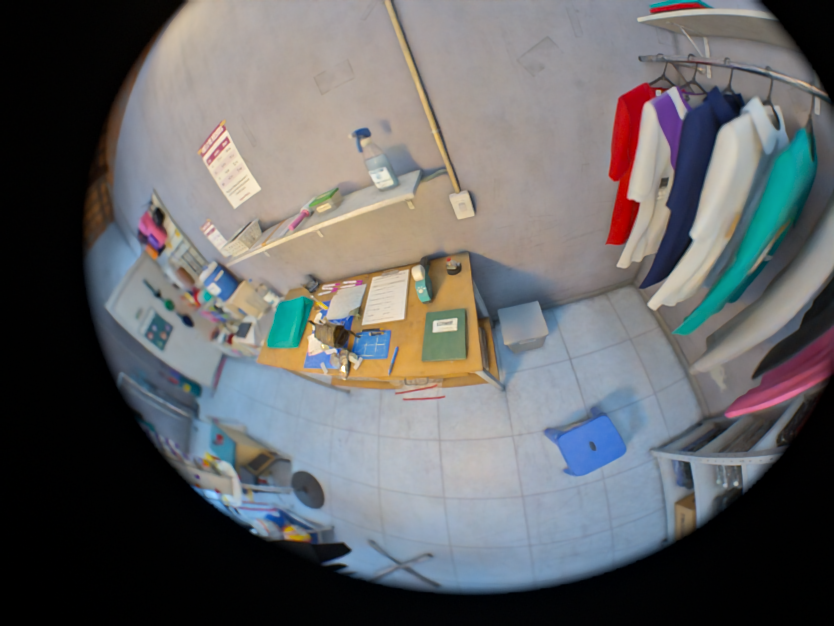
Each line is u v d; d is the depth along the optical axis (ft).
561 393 3.354
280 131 1.863
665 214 1.878
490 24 1.414
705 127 0.867
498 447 2.740
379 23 1.279
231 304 3.498
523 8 1.265
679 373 2.649
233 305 3.553
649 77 1.689
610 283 4.669
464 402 3.670
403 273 3.374
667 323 3.429
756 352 1.031
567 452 1.868
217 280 2.879
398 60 1.618
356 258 3.413
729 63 0.459
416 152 2.362
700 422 1.541
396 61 1.623
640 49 1.437
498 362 4.268
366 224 2.975
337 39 1.303
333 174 2.398
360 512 1.347
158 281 2.768
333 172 2.380
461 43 1.559
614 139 1.826
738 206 0.882
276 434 2.833
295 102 1.680
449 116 2.114
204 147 1.565
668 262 1.805
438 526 1.243
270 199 2.456
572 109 2.096
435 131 2.154
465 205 2.783
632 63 1.600
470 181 2.684
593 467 1.519
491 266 3.795
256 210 2.525
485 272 3.892
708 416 1.494
